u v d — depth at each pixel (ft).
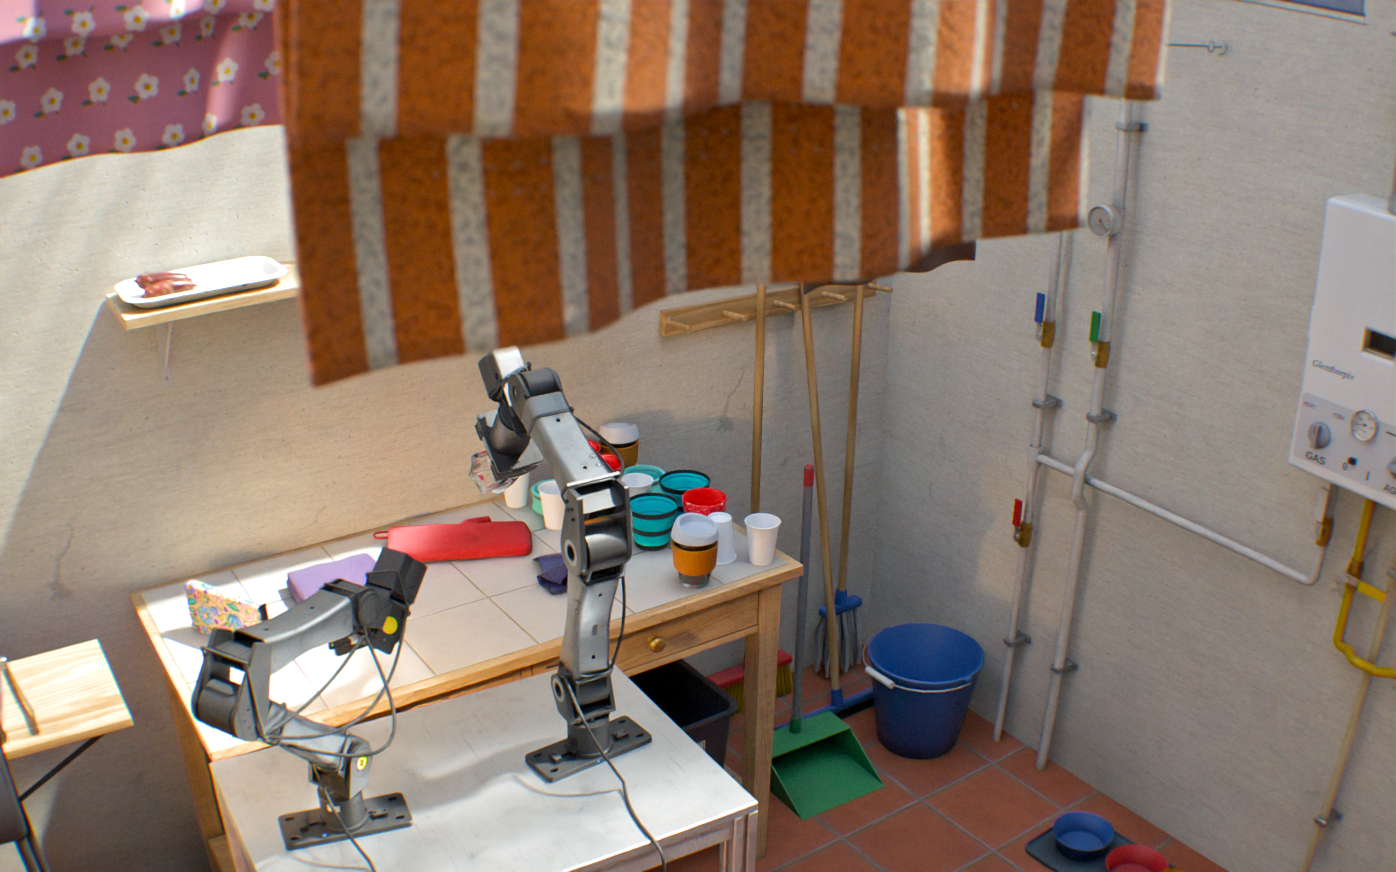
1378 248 6.756
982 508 10.740
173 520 8.060
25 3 2.530
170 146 2.962
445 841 5.812
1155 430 9.070
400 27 1.148
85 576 7.795
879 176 1.652
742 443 10.684
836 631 11.644
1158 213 8.621
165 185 7.330
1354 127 7.160
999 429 10.386
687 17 1.320
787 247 1.650
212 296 7.220
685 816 6.042
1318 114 7.358
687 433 10.318
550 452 5.918
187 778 8.523
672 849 5.970
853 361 10.785
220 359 7.916
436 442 9.044
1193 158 8.262
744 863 6.292
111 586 7.928
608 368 9.682
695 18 1.337
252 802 5.984
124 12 2.632
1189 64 8.087
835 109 1.593
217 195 7.551
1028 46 1.658
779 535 11.273
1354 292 6.965
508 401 6.294
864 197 1.646
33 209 6.871
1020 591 10.347
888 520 11.780
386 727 6.639
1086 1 1.649
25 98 2.740
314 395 8.386
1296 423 7.517
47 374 7.250
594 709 6.409
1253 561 8.556
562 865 5.691
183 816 8.753
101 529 7.772
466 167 1.347
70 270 7.138
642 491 8.987
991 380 10.343
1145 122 8.520
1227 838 9.148
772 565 8.535
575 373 9.529
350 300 1.340
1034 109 1.855
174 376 7.765
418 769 6.317
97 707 6.726
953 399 10.753
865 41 1.427
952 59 1.470
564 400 6.097
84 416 7.481
